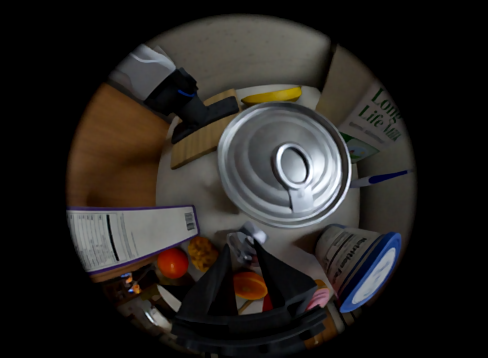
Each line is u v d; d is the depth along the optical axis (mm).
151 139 223
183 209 145
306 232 120
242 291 105
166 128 278
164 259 120
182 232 127
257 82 171
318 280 91
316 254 94
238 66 116
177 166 196
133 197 176
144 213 76
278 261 53
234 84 180
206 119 164
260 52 68
